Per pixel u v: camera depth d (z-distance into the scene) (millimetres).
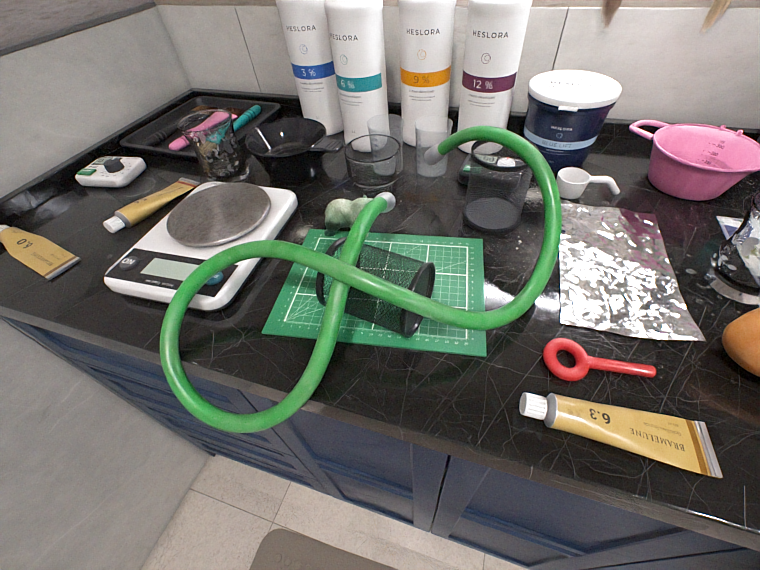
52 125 592
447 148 475
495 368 342
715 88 546
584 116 489
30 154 572
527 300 351
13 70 533
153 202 537
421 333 370
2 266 481
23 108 553
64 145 613
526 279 416
